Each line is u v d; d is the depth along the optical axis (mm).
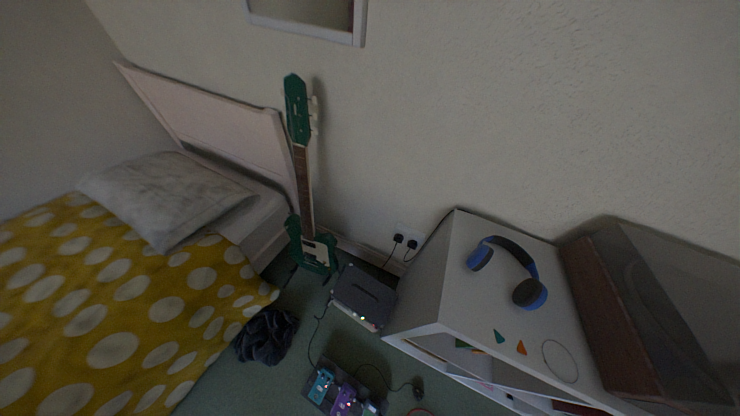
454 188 571
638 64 269
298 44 465
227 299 668
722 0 205
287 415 733
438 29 341
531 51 310
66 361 394
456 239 507
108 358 426
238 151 876
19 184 690
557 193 452
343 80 483
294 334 892
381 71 431
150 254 590
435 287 456
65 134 746
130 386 469
